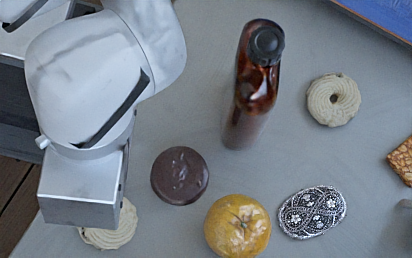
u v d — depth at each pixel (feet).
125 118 2.208
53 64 2.012
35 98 2.090
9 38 3.373
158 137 3.089
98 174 2.316
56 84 2.007
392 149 3.129
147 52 2.087
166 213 3.022
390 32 3.123
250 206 2.871
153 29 2.085
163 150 3.078
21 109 5.042
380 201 3.077
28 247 2.964
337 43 3.220
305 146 3.112
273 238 3.021
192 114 3.118
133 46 2.075
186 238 3.004
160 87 2.169
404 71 3.207
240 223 2.849
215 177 3.064
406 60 3.219
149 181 3.047
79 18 2.101
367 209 3.067
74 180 2.305
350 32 3.234
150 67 2.100
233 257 2.862
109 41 2.052
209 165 3.074
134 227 2.960
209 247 3.000
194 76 3.154
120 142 2.275
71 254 2.967
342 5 3.138
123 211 2.956
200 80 3.152
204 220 2.933
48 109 2.067
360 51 3.217
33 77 2.047
